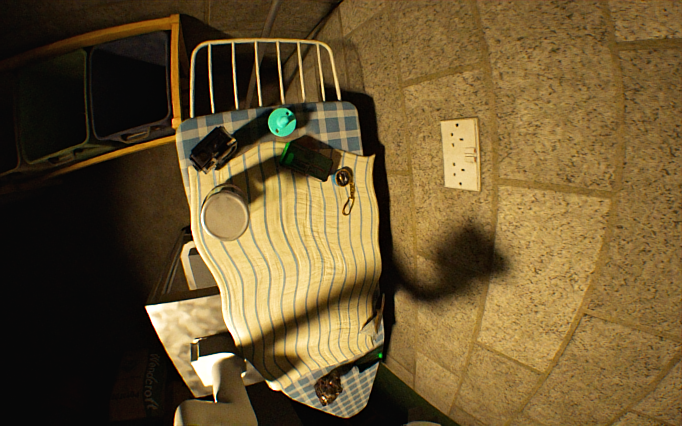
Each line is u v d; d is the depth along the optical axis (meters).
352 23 0.569
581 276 0.261
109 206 0.673
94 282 0.607
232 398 0.303
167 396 0.733
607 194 0.214
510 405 0.395
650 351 0.133
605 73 0.172
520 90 0.294
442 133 0.443
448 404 0.631
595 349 0.225
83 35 0.216
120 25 0.291
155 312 0.357
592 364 0.225
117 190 0.697
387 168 0.629
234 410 0.271
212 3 0.408
